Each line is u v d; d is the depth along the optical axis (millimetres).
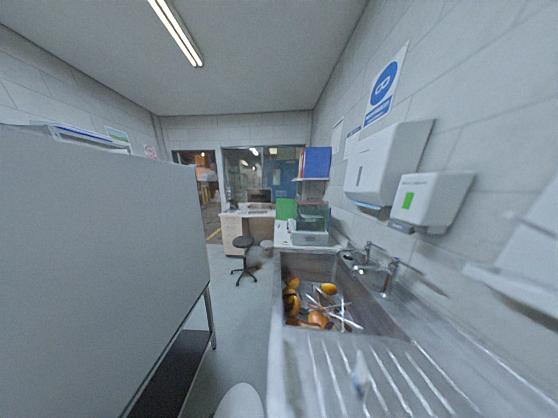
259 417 576
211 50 1127
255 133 2138
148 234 458
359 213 838
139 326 441
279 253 944
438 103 463
